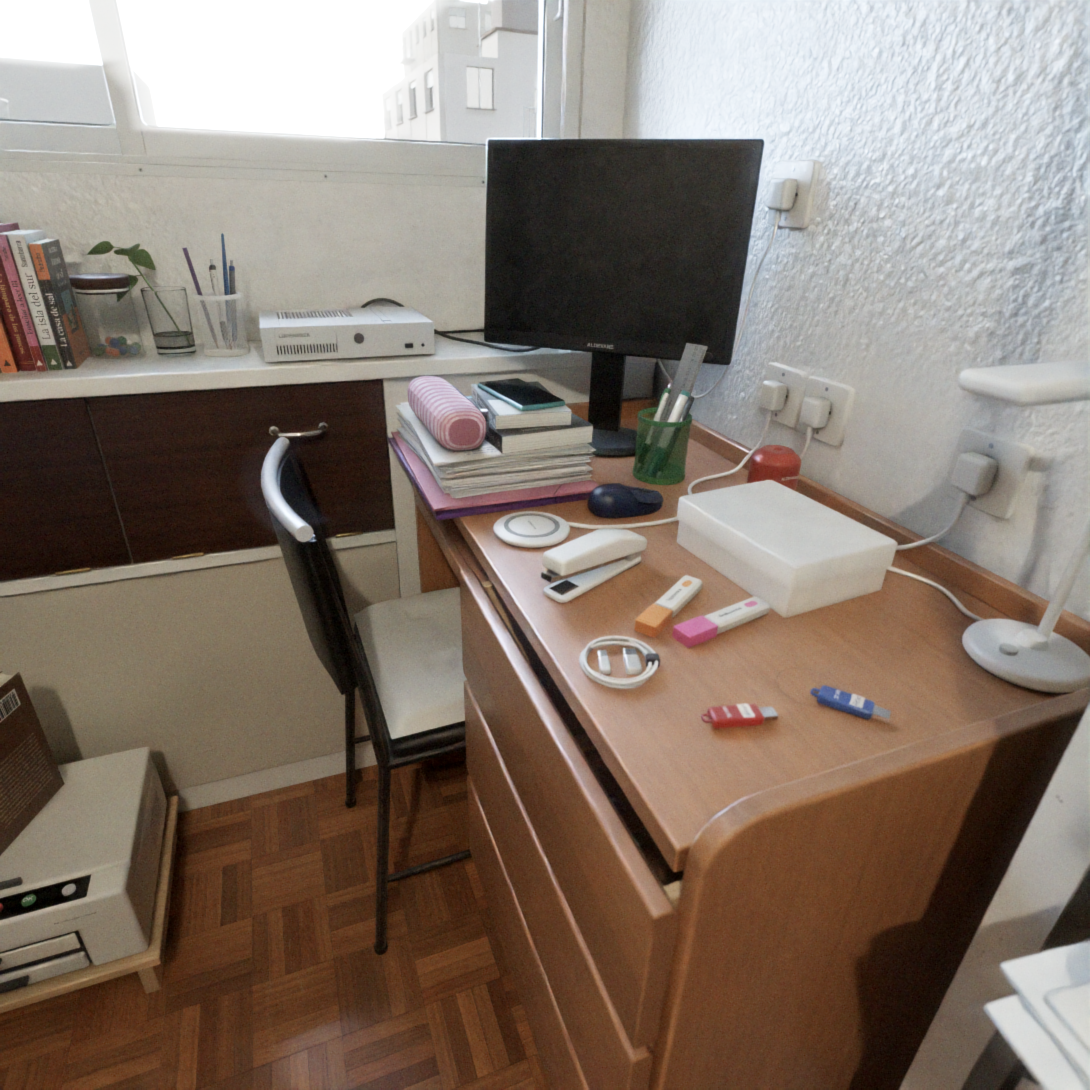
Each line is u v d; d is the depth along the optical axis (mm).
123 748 1320
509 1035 1073
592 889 565
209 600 1254
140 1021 1078
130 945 1055
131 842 1080
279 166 1205
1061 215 653
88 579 1150
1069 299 657
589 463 1114
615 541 752
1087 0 608
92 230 1140
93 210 1130
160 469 1116
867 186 852
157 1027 1071
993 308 727
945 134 748
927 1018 724
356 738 1403
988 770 523
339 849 1370
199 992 1119
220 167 1176
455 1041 1064
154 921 1123
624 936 511
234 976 1143
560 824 622
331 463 1214
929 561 804
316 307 1314
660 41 1212
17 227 1052
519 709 697
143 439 1088
